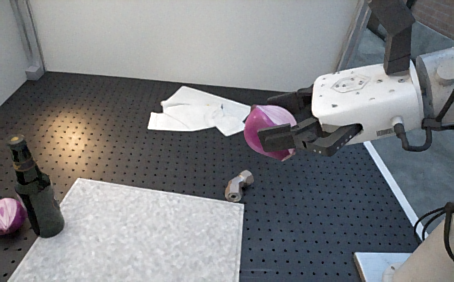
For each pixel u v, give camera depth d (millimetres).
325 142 301
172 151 853
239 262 606
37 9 994
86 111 957
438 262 475
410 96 283
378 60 3999
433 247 484
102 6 996
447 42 3492
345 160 909
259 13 1023
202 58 1118
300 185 803
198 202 714
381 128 302
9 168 735
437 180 2177
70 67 1127
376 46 4462
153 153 837
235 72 1156
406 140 264
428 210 1929
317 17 1036
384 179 861
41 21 1018
